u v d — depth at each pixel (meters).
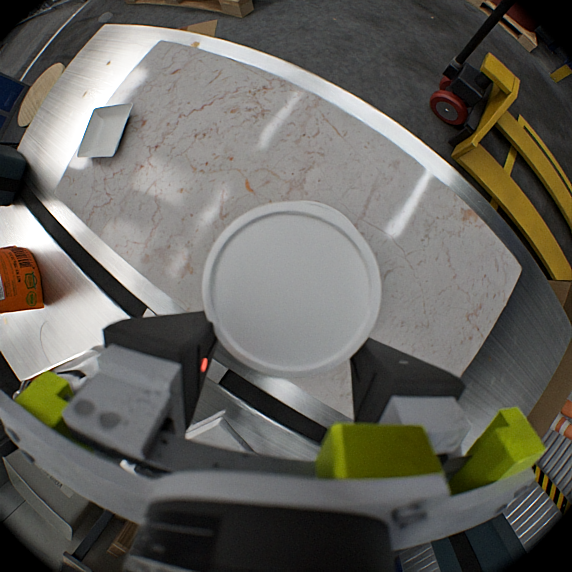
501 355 0.228
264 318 0.098
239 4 0.808
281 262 0.094
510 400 0.231
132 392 0.057
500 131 0.839
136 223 0.240
